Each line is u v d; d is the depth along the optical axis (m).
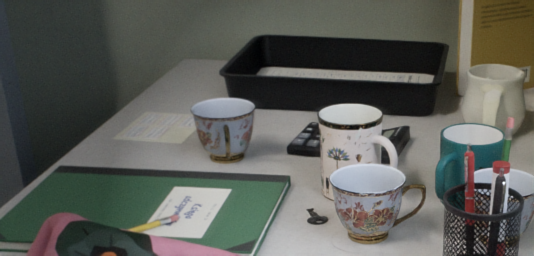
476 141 1.124
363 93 1.377
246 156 1.229
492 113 1.253
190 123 1.332
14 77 1.435
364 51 1.588
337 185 1.009
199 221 1.011
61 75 1.733
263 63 1.596
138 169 1.137
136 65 1.713
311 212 1.074
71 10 1.666
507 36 1.471
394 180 1.021
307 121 1.363
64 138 1.800
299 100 1.389
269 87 1.379
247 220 1.018
